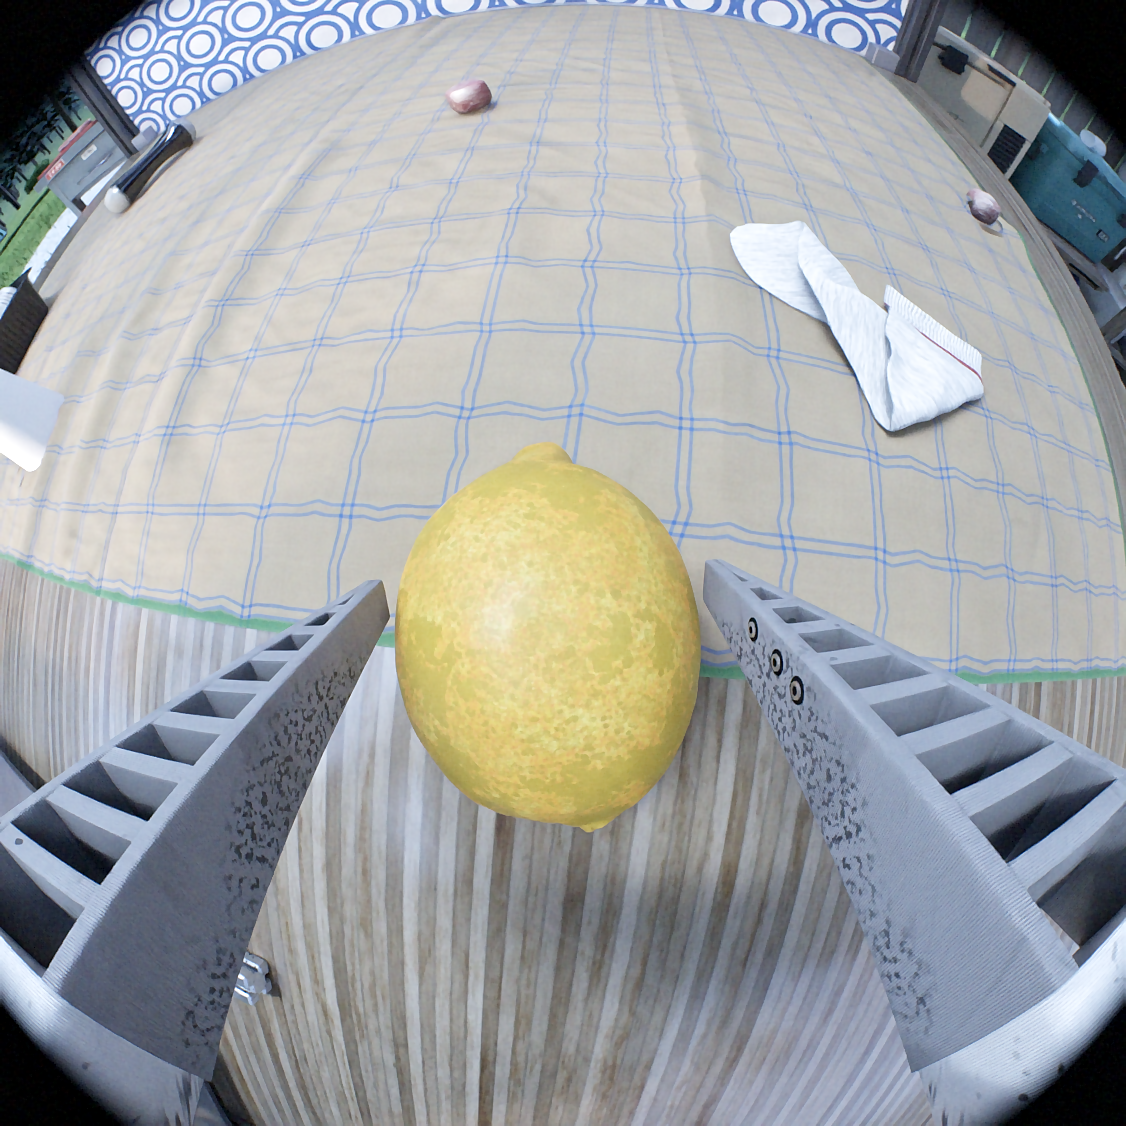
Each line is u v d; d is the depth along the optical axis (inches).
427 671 3.65
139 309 8.21
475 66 9.98
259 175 9.37
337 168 8.81
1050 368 6.54
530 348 7.01
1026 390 6.45
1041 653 5.50
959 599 5.85
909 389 5.98
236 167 9.86
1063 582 5.67
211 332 7.62
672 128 8.24
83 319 9.18
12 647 6.93
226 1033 4.86
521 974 5.28
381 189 8.32
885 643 2.40
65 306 9.87
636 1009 5.04
